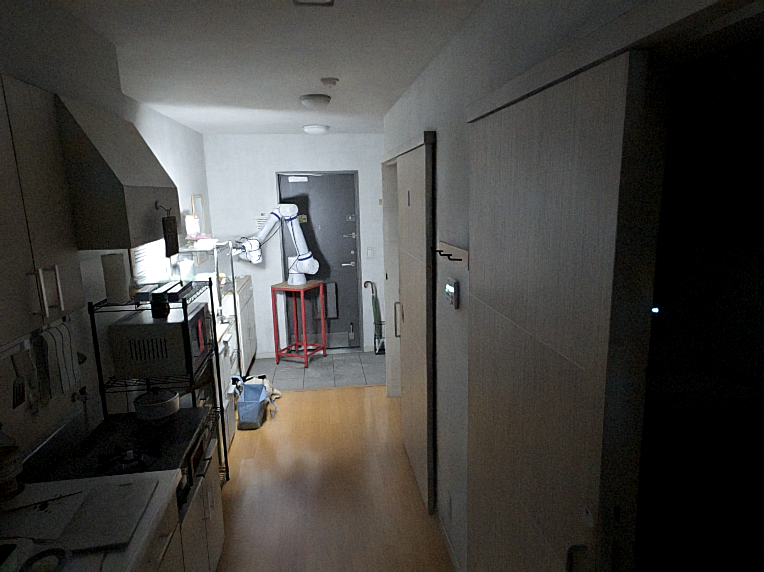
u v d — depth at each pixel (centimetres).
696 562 242.6
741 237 323.1
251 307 517.6
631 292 100.2
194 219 400.2
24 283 129.0
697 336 349.1
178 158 410.4
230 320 418.1
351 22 182.4
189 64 235.8
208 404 304.0
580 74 99.0
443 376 245.6
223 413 310.4
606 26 87.9
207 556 216.5
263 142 510.6
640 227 97.7
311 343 556.7
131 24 180.8
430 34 198.7
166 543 154.4
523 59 136.3
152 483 165.1
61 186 149.7
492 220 152.0
